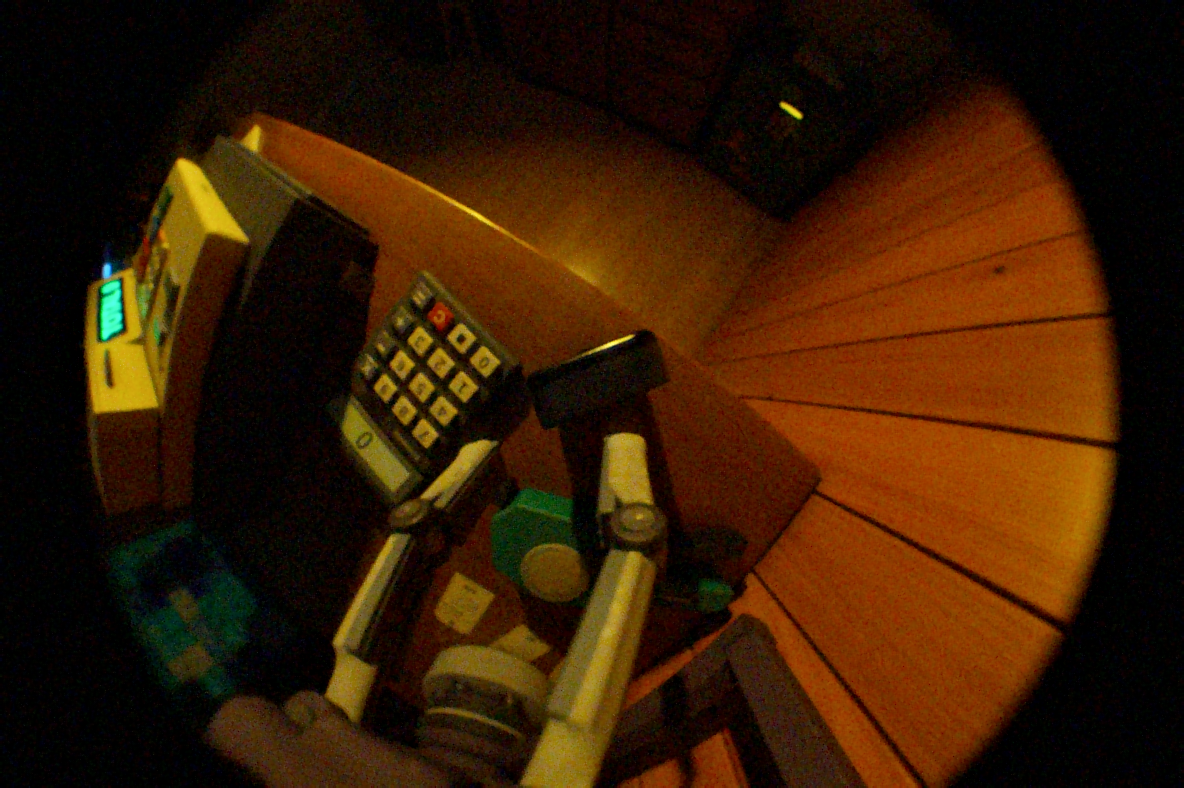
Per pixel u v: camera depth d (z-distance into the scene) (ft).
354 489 0.860
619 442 0.278
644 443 0.280
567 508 0.779
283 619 2.827
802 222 2.752
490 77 3.365
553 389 0.494
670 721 0.402
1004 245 0.362
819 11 1.032
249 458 0.659
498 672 0.790
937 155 0.741
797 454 0.848
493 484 0.300
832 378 1.107
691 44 1.680
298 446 0.851
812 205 2.716
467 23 2.311
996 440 0.328
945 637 0.236
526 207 3.600
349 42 2.190
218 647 1.431
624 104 3.009
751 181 3.162
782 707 0.245
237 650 1.686
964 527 0.330
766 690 0.287
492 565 0.876
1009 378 0.327
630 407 0.837
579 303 0.816
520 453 0.847
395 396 0.777
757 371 1.871
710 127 3.333
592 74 2.670
